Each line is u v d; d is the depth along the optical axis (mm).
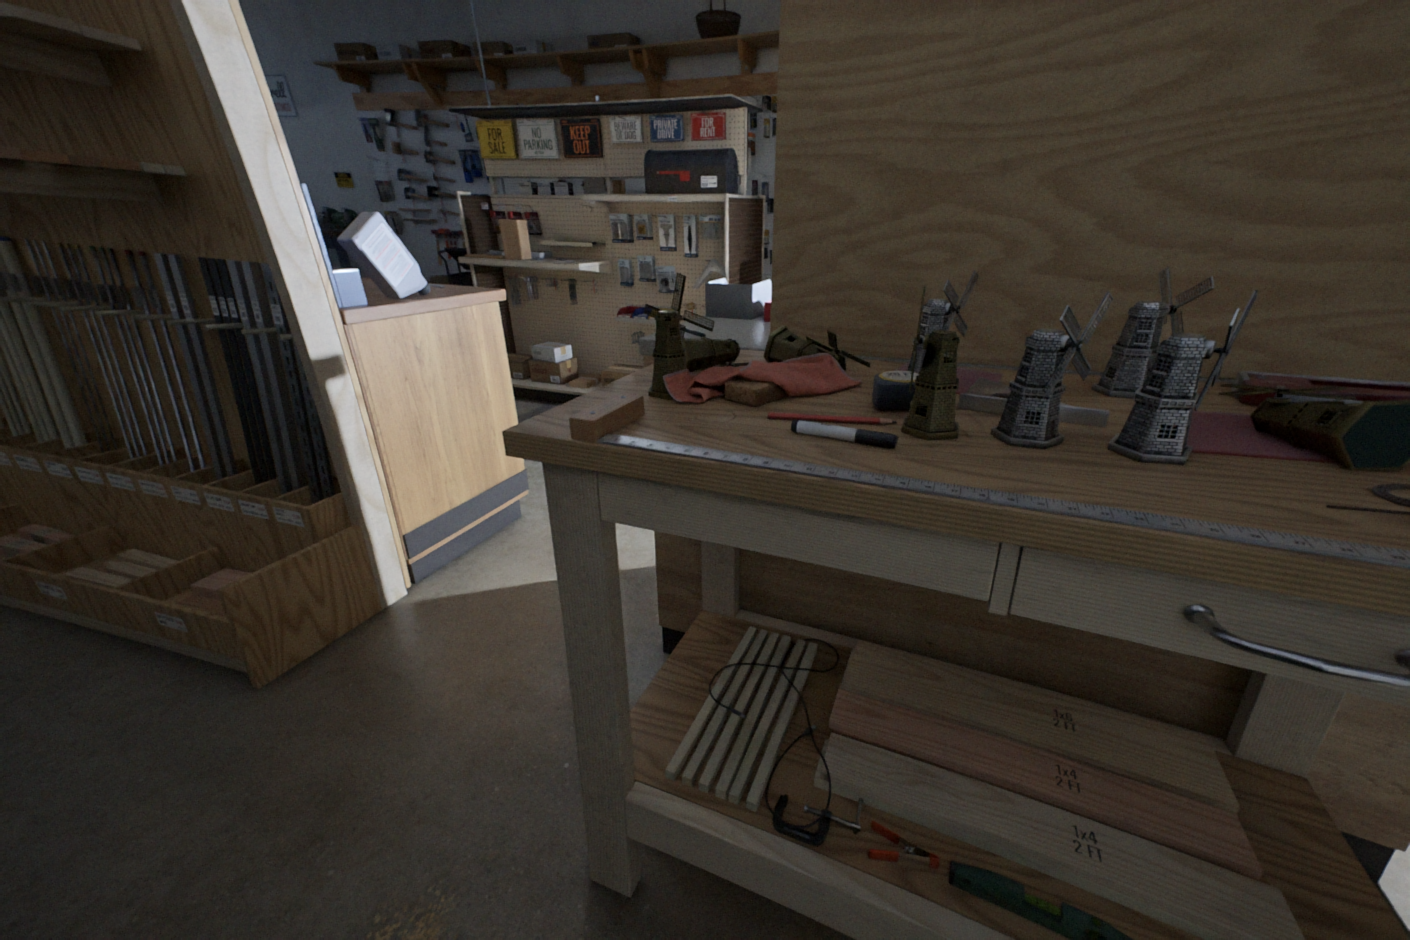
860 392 959
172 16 1475
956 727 1133
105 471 1970
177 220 1726
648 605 1926
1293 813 1060
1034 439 732
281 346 1692
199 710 1585
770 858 952
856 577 1391
